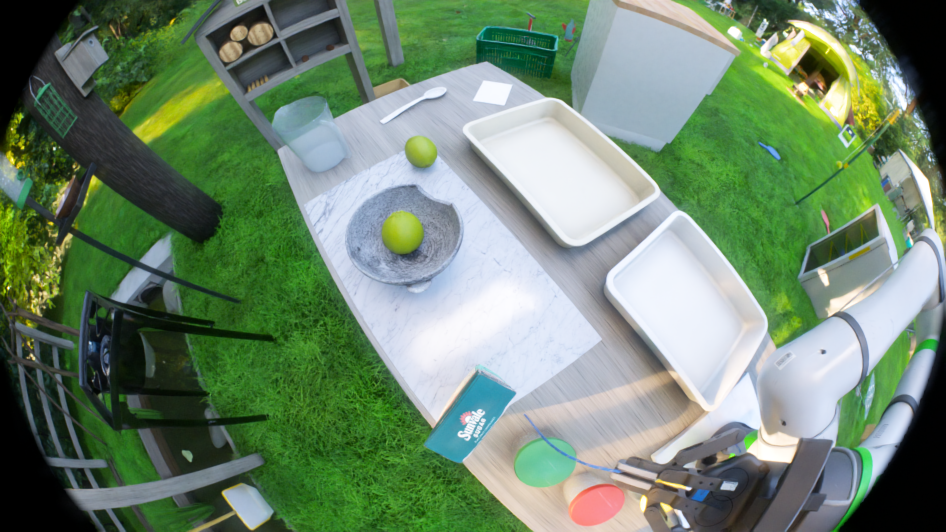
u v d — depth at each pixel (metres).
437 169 0.530
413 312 0.428
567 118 0.545
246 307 1.144
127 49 2.004
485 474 0.329
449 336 0.413
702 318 0.404
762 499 0.055
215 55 0.636
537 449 0.280
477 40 1.572
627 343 0.401
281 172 1.472
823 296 0.939
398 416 0.995
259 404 0.979
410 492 0.863
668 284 0.431
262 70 0.953
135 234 1.383
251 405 0.966
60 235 0.202
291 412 0.995
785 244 1.225
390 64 1.887
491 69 0.673
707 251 0.416
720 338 0.387
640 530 0.253
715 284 0.425
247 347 1.079
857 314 0.116
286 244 1.281
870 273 0.504
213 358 1.054
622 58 0.999
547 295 0.434
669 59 0.900
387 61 1.930
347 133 0.582
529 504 0.303
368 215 0.417
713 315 0.405
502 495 0.313
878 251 0.420
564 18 2.363
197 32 0.486
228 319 1.112
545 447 0.280
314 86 1.829
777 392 0.172
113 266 1.250
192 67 2.755
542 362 0.395
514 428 0.358
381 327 0.419
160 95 2.508
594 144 0.524
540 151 0.542
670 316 0.410
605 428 0.349
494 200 0.502
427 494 0.836
